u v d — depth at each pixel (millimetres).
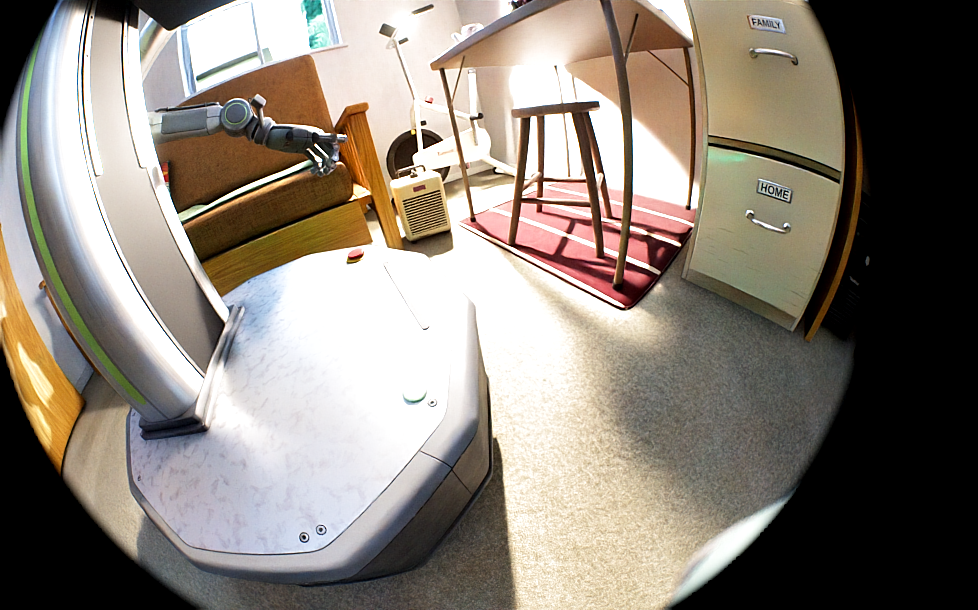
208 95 918
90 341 89
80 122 74
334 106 1477
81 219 88
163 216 228
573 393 365
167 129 319
